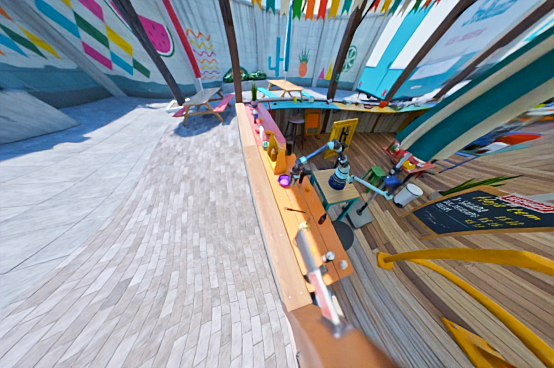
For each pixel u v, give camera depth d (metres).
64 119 3.477
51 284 1.542
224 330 1.264
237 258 1.772
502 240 2.105
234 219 2.128
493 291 1.691
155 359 1.201
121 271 1.555
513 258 0.946
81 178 2.454
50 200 2.159
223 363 1.167
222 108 3.674
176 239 1.825
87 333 1.321
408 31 4.677
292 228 1.093
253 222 2.119
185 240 1.836
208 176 2.634
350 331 0.324
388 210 2.324
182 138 3.493
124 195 2.241
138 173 2.608
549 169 3.234
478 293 1.321
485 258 1.010
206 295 1.433
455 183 2.891
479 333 1.464
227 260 1.737
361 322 1.353
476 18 4.606
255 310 1.380
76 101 4.348
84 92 4.596
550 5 3.150
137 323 1.312
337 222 1.363
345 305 1.432
